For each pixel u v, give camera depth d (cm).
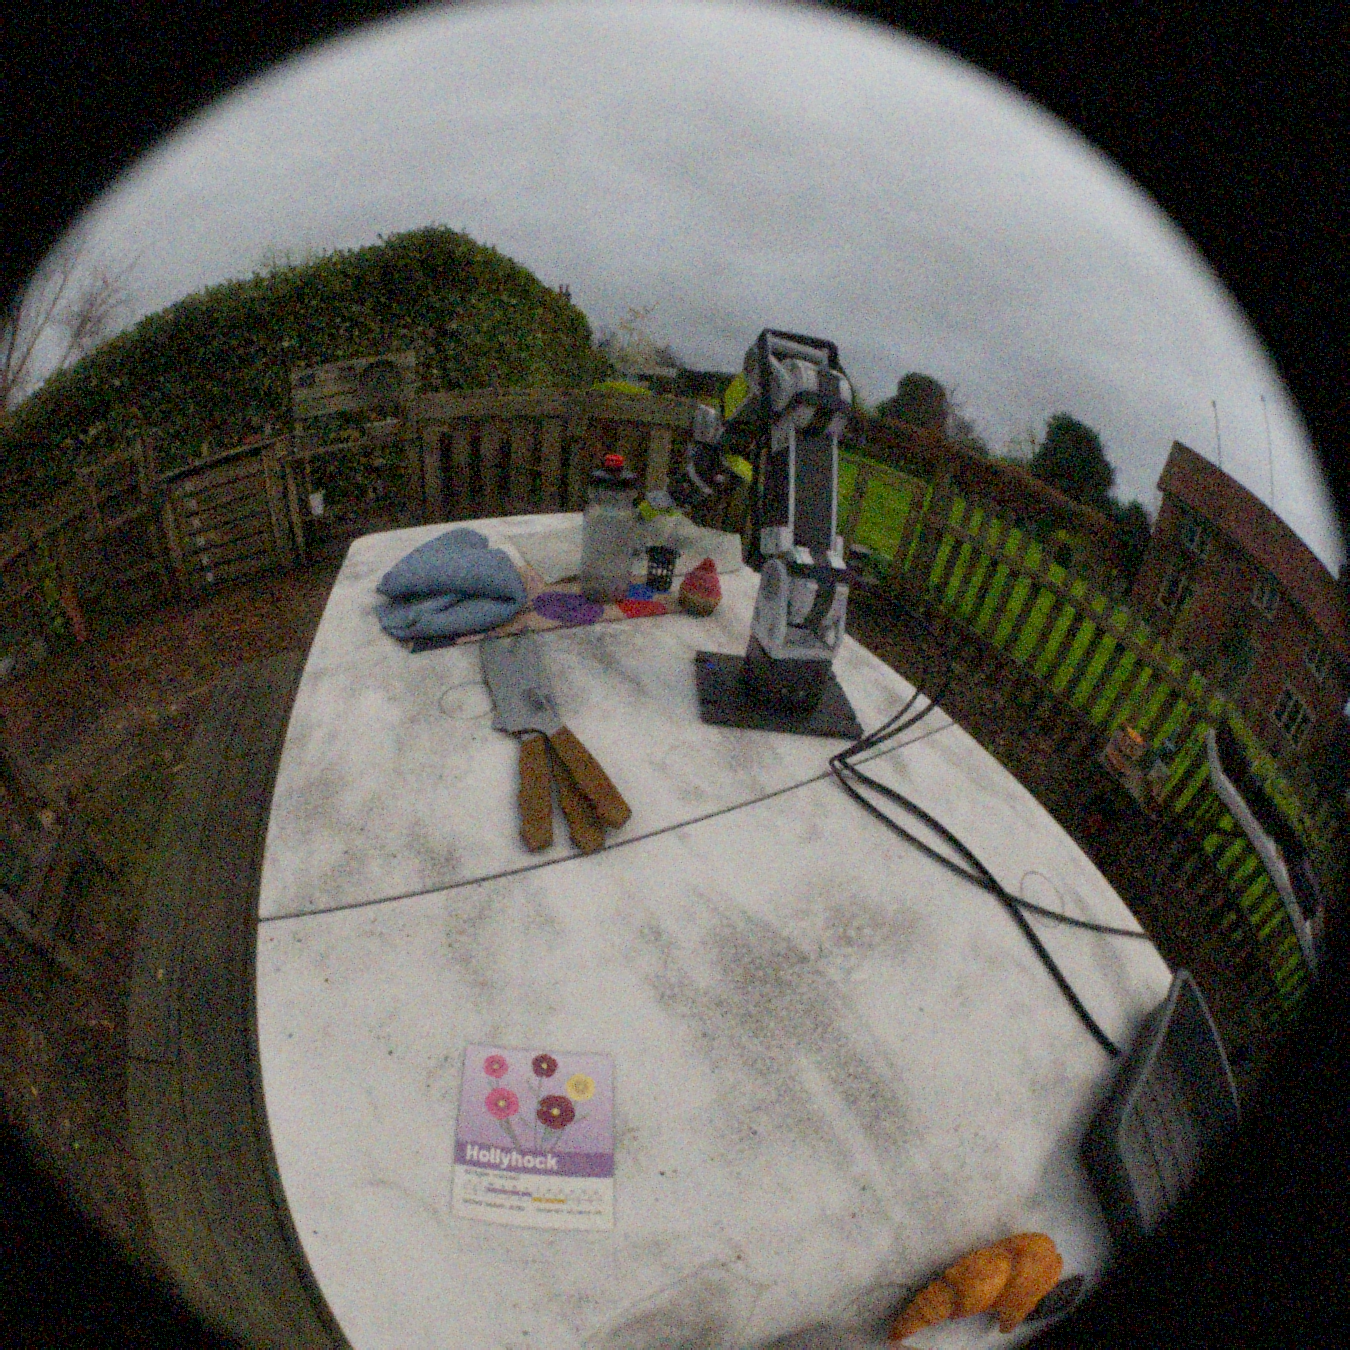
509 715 41.6
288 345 231.6
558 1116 17.8
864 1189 13.5
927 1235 9.5
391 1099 16.9
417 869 29.2
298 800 32.1
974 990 23.0
